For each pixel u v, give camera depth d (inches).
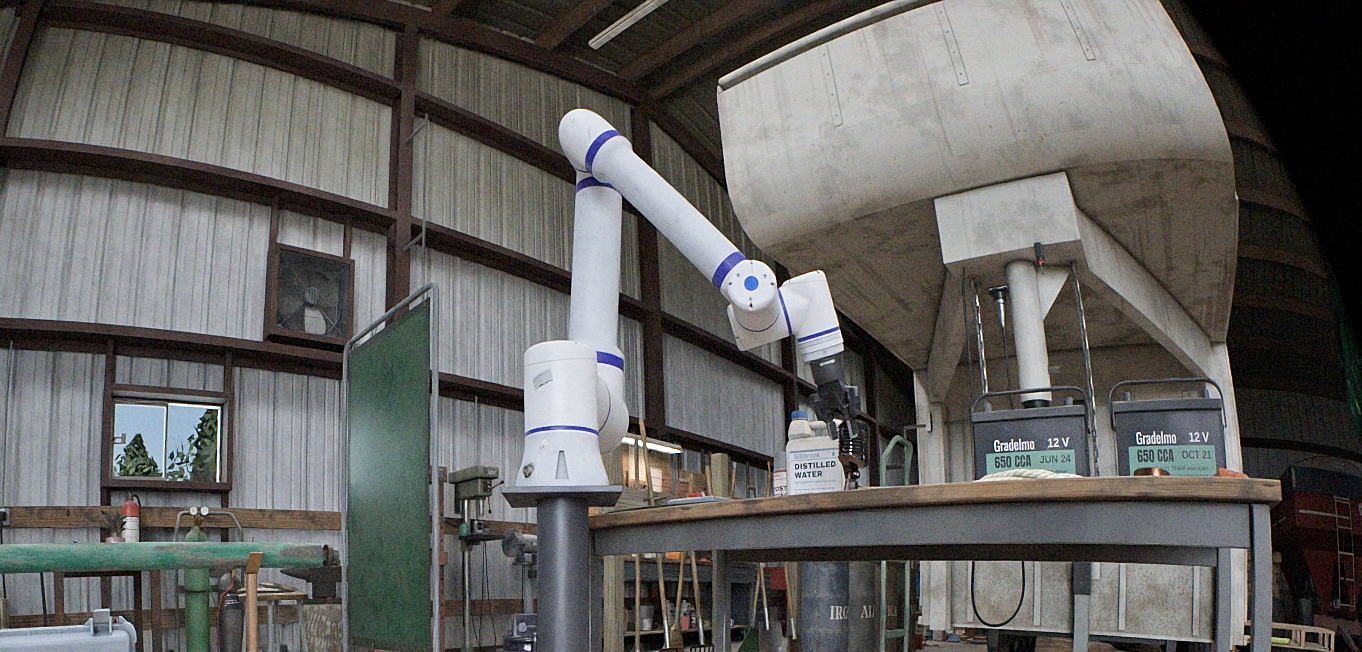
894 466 147.75
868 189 76.01
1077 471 41.38
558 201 277.57
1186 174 42.67
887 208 77.94
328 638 190.02
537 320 273.82
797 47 76.97
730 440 364.38
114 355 175.93
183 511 180.45
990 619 133.40
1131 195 54.22
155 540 188.75
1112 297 67.91
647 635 326.06
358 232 221.09
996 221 66.17
